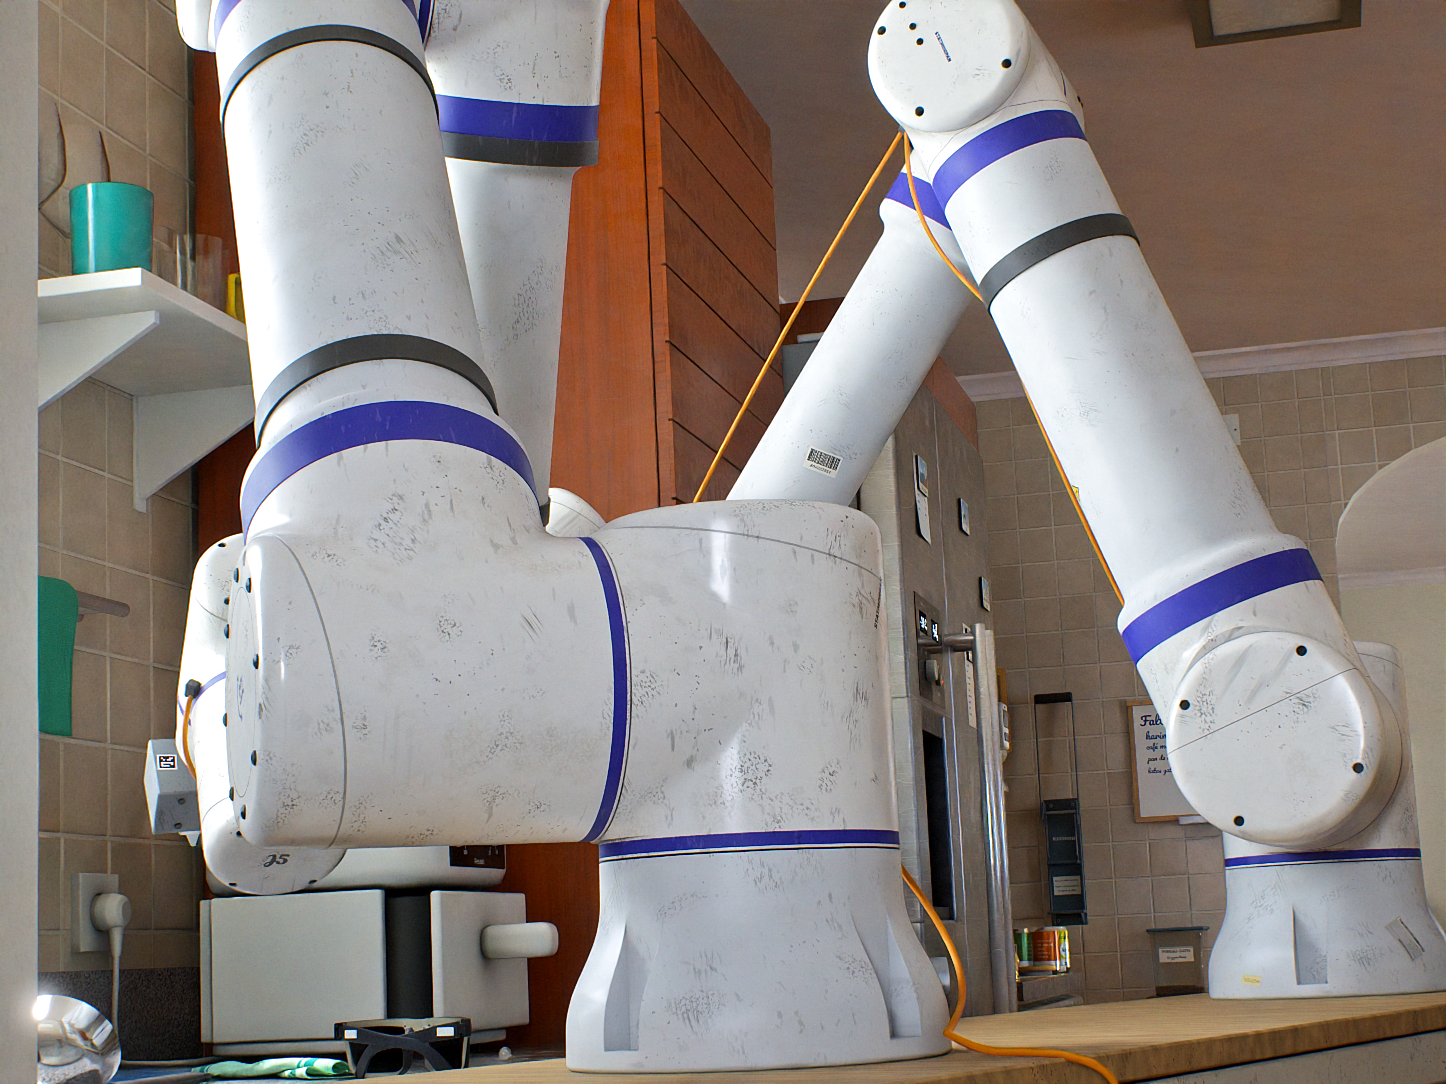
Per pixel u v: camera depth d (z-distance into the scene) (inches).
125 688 104.71
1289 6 162.82
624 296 107.65
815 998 45.75
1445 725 434.41
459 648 45.46
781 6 163.25
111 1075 68.13
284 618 44.68
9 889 42.69
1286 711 69.45
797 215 209.87
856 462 83.94
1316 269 234.82
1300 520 262.97
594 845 104.27
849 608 48.47
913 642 129.64
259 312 52.90
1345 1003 68.31
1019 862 265.05
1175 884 260.58
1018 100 76.12
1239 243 224.70
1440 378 261.50
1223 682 70.20
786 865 46.78
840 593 48.35
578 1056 47.61
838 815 47.41
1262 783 69.41
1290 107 188.06
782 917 46.52
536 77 63.15
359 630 44.98
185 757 68.67
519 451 50.52
